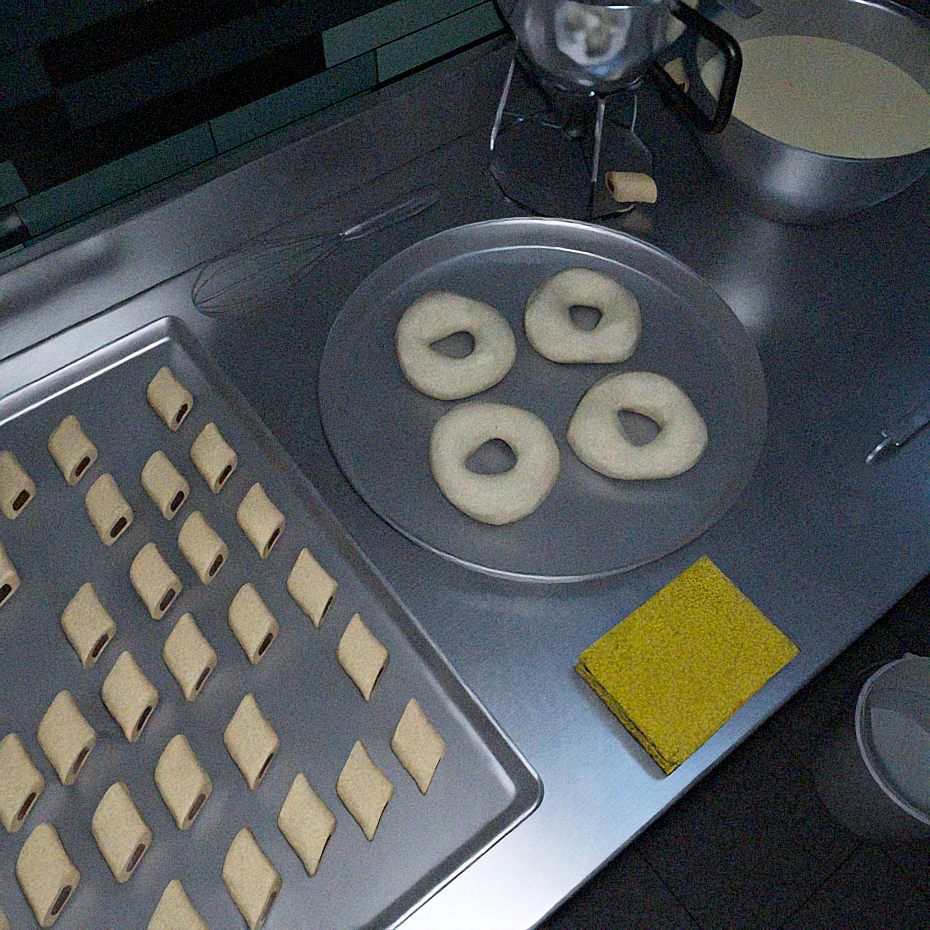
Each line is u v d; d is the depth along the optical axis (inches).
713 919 50.97
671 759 21.58
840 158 28.15
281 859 21.17
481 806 21.91
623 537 25.94
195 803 21.22
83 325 29.89
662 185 34.22
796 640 24.44
